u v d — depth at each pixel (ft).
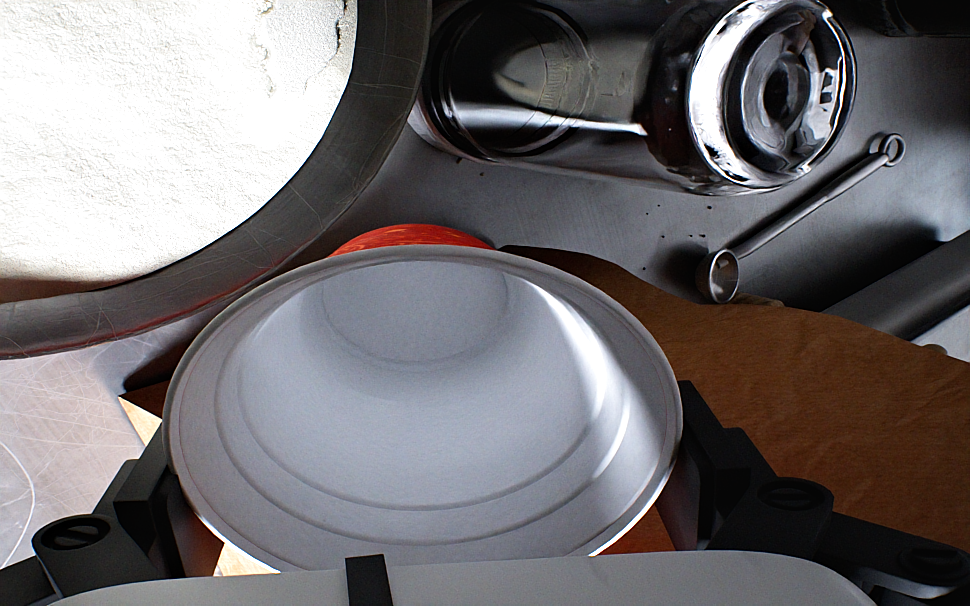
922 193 1.830
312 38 0.919
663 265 1.432
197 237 0.913
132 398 0.964
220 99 0.910
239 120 0.922
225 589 0.367
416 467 0.669
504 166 1.192
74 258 0.857
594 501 0.560
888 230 1.794
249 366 0.592
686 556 0.380
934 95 1.750
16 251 0.834
